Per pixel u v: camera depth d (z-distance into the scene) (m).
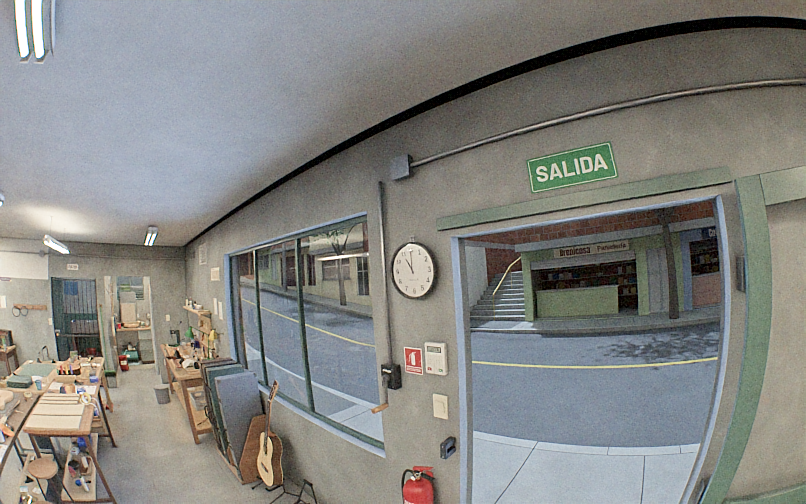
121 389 3.400
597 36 0.746
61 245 2.155
